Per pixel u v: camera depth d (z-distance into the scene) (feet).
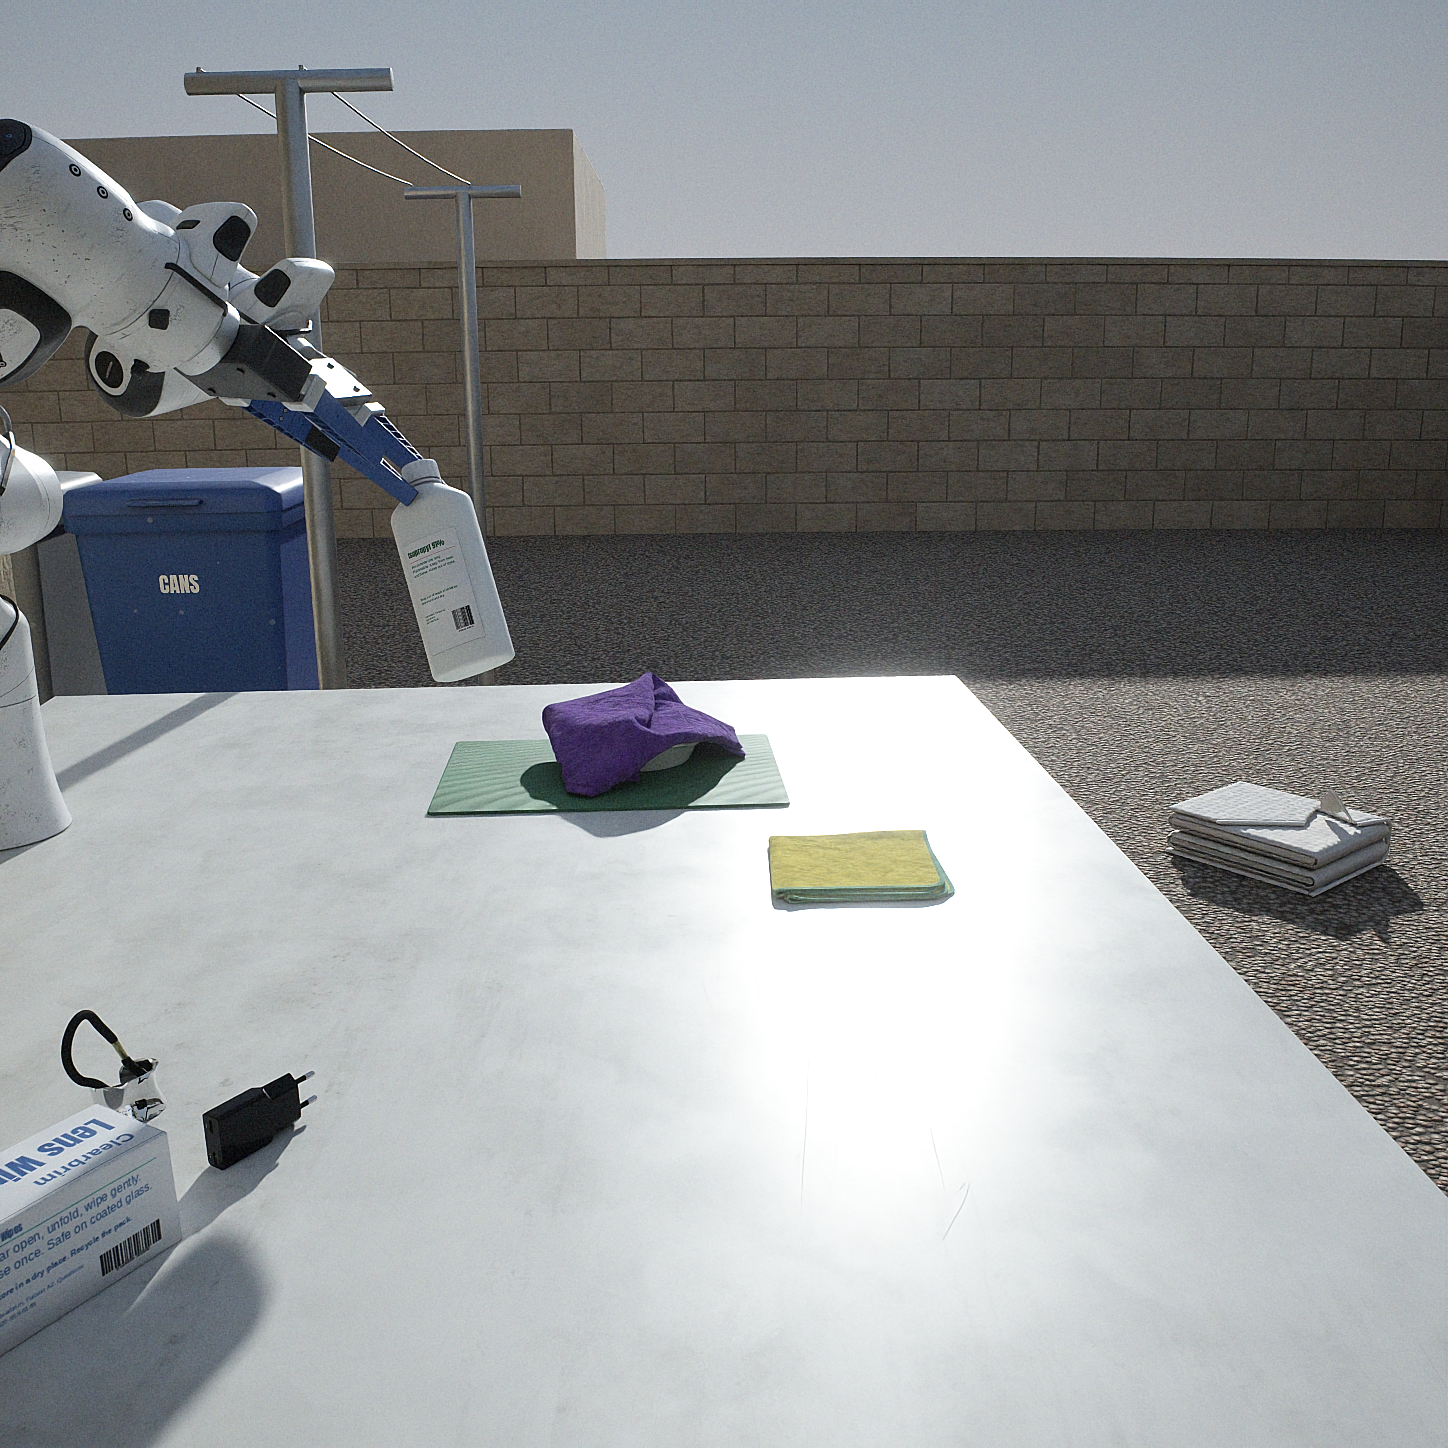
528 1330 2.370
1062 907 4.112
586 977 3.693
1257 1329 2.346
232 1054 3.299
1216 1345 2.311
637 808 4.986
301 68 7.173
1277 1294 2.432
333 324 30.747
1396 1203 2.681
